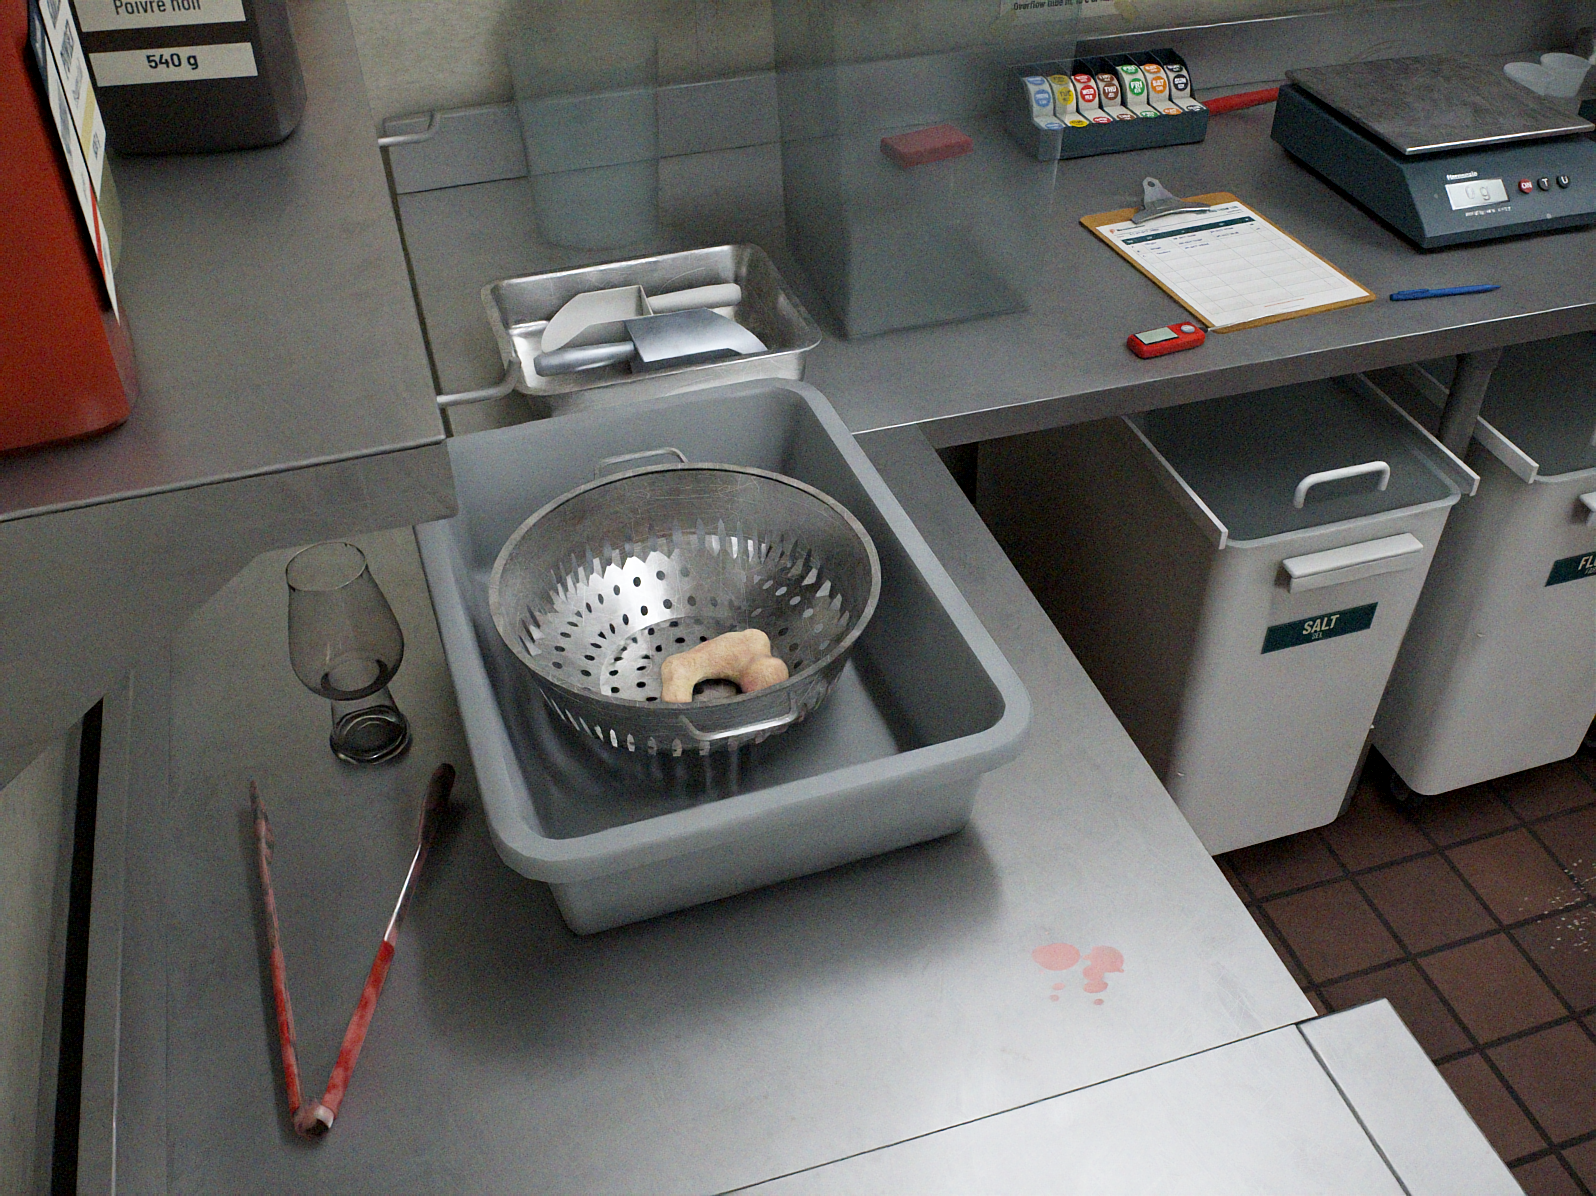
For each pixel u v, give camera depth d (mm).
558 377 1623
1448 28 2331
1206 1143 901
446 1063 972
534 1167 914
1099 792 1152
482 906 1072
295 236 651
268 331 587
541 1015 1000
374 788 1161
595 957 1037
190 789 1161
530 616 1206
